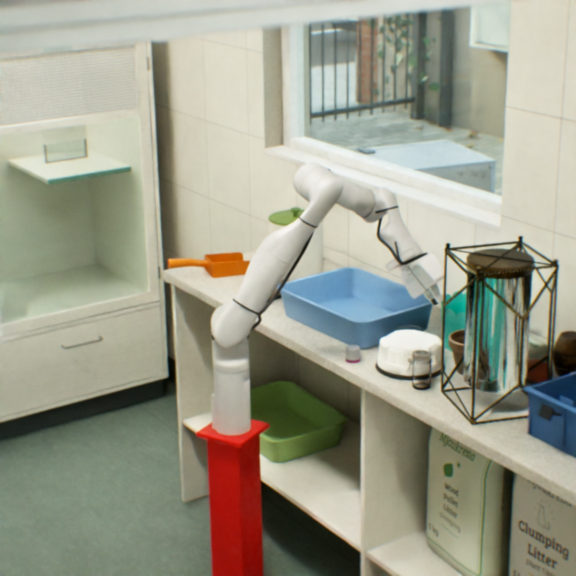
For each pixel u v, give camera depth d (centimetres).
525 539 316.1
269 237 305.0
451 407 307.5
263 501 439.2
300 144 433.8
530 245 336.5
